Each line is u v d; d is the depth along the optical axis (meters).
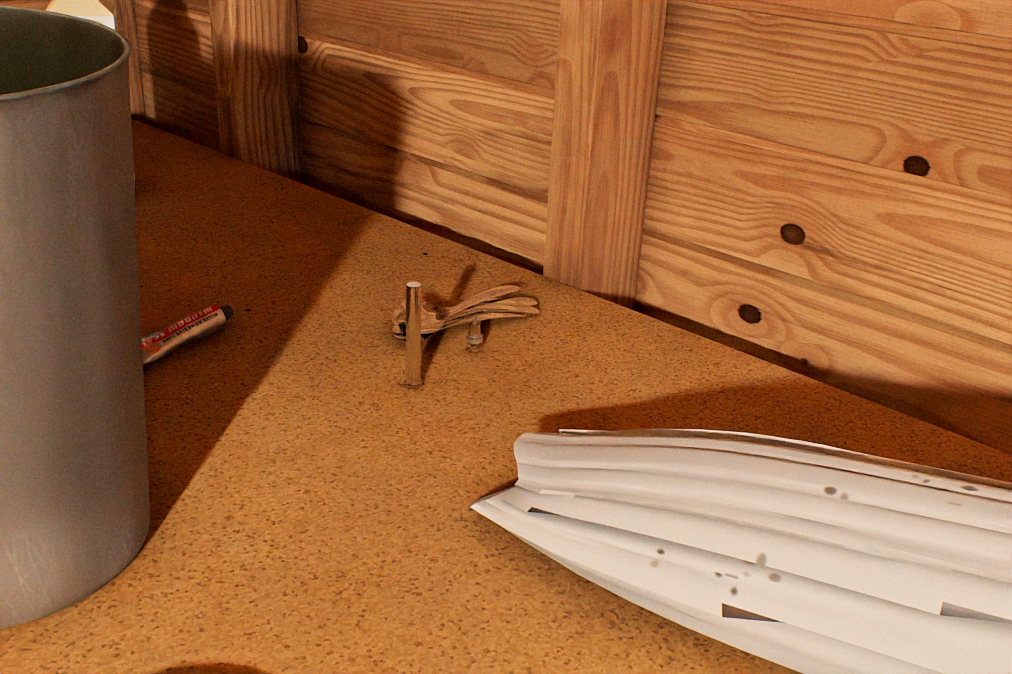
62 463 0.529
